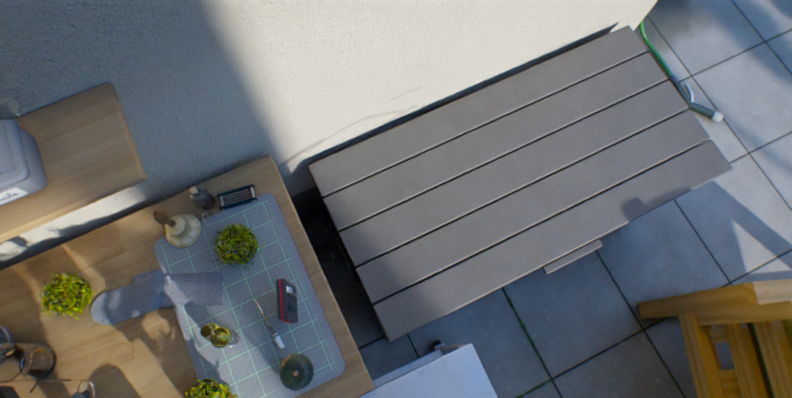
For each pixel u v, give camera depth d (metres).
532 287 1.913
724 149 2.086
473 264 1.321
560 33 1.441
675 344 1.854
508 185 1.386
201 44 0.820
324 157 1.477
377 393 1.187
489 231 1.347
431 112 1.450
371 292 1.298
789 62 2.210
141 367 1.083
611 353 1.843
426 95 1.409
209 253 1.154
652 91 1.475
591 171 1.400
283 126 1.196
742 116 2.131
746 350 1.421
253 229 1.172
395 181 1.387
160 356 1.090
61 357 1.087
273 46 0.910
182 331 1.103
